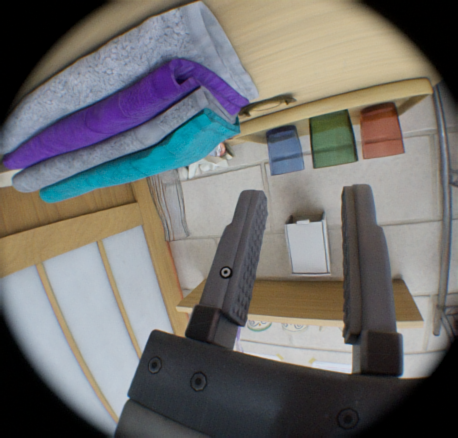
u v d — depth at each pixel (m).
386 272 0.060
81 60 0.102
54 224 0.433
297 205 0.580
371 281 0.059
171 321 0.725
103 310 0.524
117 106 0.116
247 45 0.138
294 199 0.579
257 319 0.516
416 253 0.487
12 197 0.366
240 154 0.609
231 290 0.073
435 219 0.457
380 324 0.052
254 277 0.089
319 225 0.479
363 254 0.065
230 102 0.202
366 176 0.497
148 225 0.676
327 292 0.542
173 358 0.057
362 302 0.057
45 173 0.176
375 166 0.484
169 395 0.051
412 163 0.450
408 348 0.543
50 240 0.422
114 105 0.116
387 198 0.489
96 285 0.517
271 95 0.251
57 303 0.427
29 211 0.396
